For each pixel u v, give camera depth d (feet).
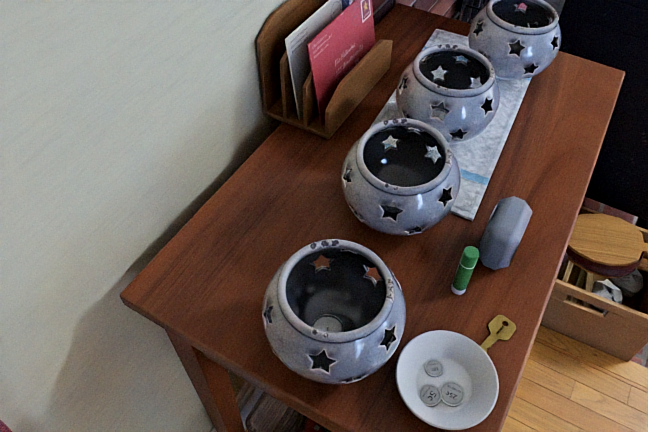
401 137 2.063
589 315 4.266
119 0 1.489
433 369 1.640
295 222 2.047
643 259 4.286
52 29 1.337
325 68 2.241
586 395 4.258
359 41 2.433
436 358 1.667
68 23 1.372
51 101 1.423
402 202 1.766
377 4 2.912
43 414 1.907
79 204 1.669
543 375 4.371
